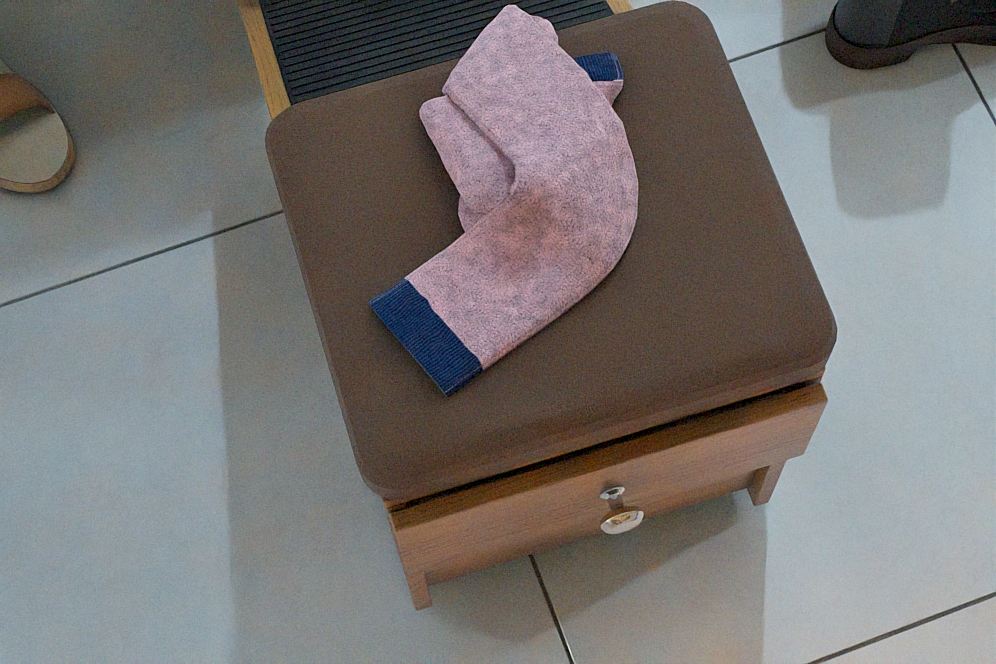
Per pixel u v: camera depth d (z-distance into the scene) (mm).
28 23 1776
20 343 1640
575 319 1203
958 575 1535
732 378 1191
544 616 1529
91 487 1584
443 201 1240
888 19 1652
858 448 1582
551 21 1509
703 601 1531
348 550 1556
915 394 1601
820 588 1533
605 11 1511
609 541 1554
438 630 1526
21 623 1537
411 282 1207
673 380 1187
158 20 1774
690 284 1211
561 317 1203
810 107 1719
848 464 1577
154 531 1566
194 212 1689
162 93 1741
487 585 1541
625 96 1270
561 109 1225
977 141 1700
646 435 1242
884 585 1533
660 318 1202
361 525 1564
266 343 1634
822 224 1670
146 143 1719
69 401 1616
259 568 1551
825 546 1548
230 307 1649
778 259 1219
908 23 1668
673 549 1550
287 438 1598
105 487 1583
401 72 1486
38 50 1763
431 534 1250
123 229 1683
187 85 1744
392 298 1204
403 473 1169
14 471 1591
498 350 1186
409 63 1495
